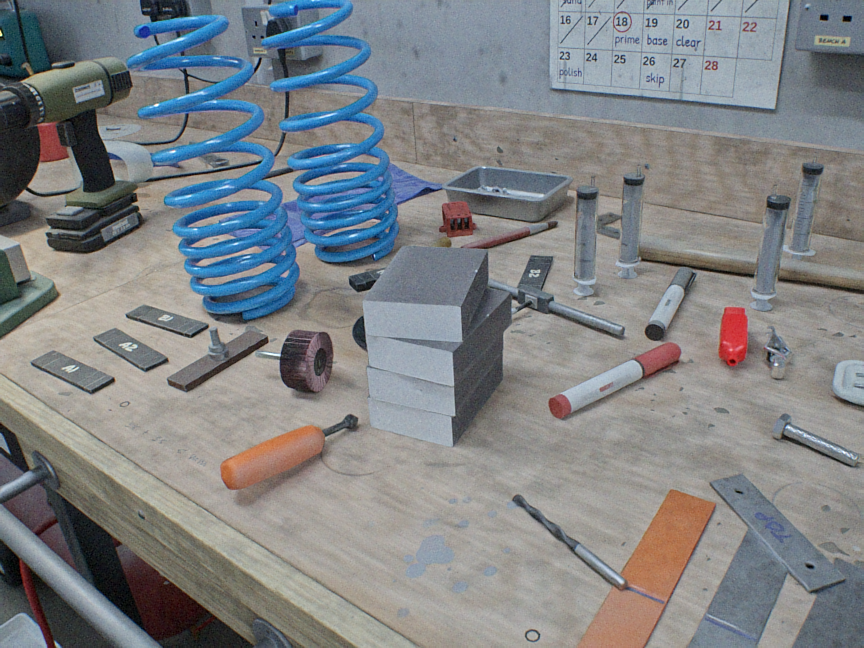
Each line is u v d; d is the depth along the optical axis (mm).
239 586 472
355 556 459
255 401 619
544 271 801
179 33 1390
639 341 669
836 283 726
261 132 1418
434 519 484
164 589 1274
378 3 1147
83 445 577
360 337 693
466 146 1131
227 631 1515
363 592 433
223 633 1511
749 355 637
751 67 848
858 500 473
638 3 898
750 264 759
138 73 1632
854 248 821
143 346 705
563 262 831
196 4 1366
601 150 994
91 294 832
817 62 806
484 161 1121
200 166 1280
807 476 497
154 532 533
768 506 468
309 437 535
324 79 742
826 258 802
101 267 901
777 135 865
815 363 619
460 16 1067
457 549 459
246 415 602
